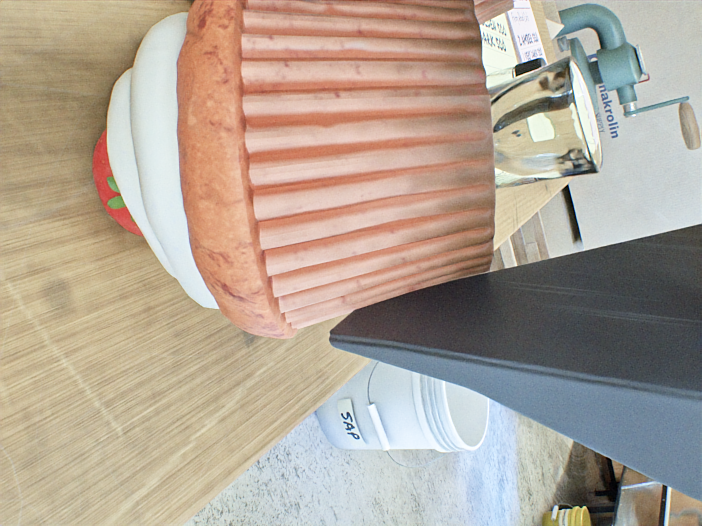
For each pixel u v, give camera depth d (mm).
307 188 112
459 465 2541
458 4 121
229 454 163
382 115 112
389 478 2075
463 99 112
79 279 136
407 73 112
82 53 147
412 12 118
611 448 103
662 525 2946
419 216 117
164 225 118
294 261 117
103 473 131
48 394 124
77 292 135
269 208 111
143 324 148
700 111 1701
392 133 111
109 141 125
